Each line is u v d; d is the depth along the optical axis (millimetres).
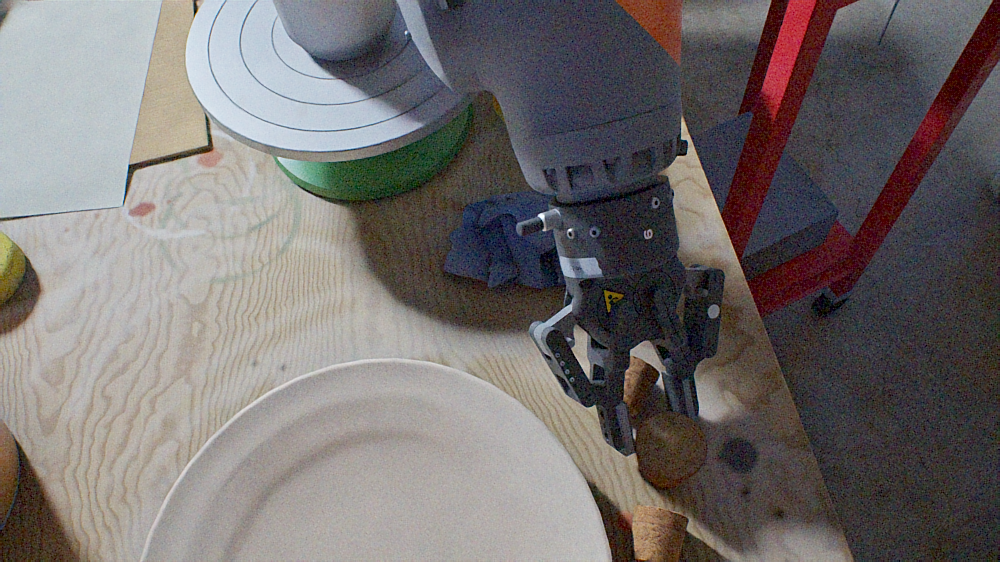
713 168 1390
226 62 608
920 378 1512
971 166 1746
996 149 1765
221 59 610
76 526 543
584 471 540
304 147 561
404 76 589
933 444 1447
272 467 525
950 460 1431
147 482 556
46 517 547
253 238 654
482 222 612
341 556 502
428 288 619
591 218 460
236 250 649
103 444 572
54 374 602
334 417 537
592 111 426
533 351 587
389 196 665
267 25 625
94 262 652
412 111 572
